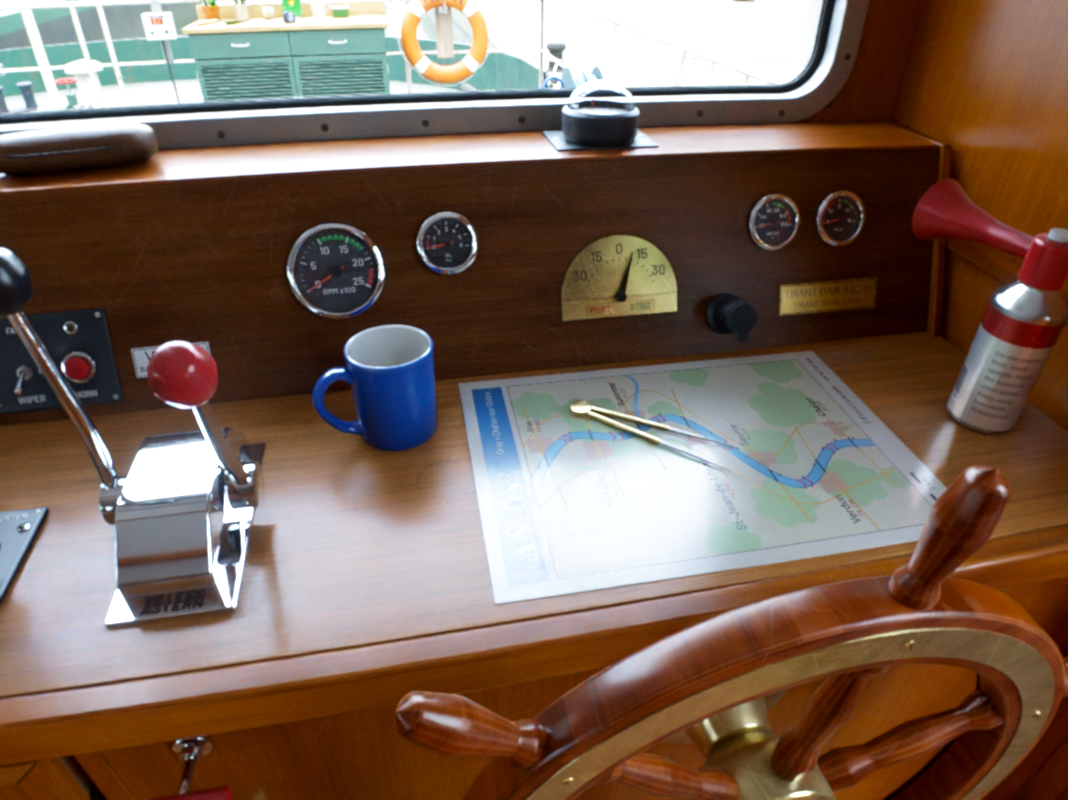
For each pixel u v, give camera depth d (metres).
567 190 0.722
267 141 0.759
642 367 0.772
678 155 0.737
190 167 0.677
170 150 0.730
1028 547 0.551
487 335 0.744
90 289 0.655
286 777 0.545
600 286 0.752
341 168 0.675
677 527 0.567
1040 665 0.457
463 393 0.725
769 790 0.488
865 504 0.592
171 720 0.438
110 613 0.482
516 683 0.493
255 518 0.571
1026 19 0.687
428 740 0.358
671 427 0.672
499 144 0.753
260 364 0.705
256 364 0.704
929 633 0.396
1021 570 0.553
